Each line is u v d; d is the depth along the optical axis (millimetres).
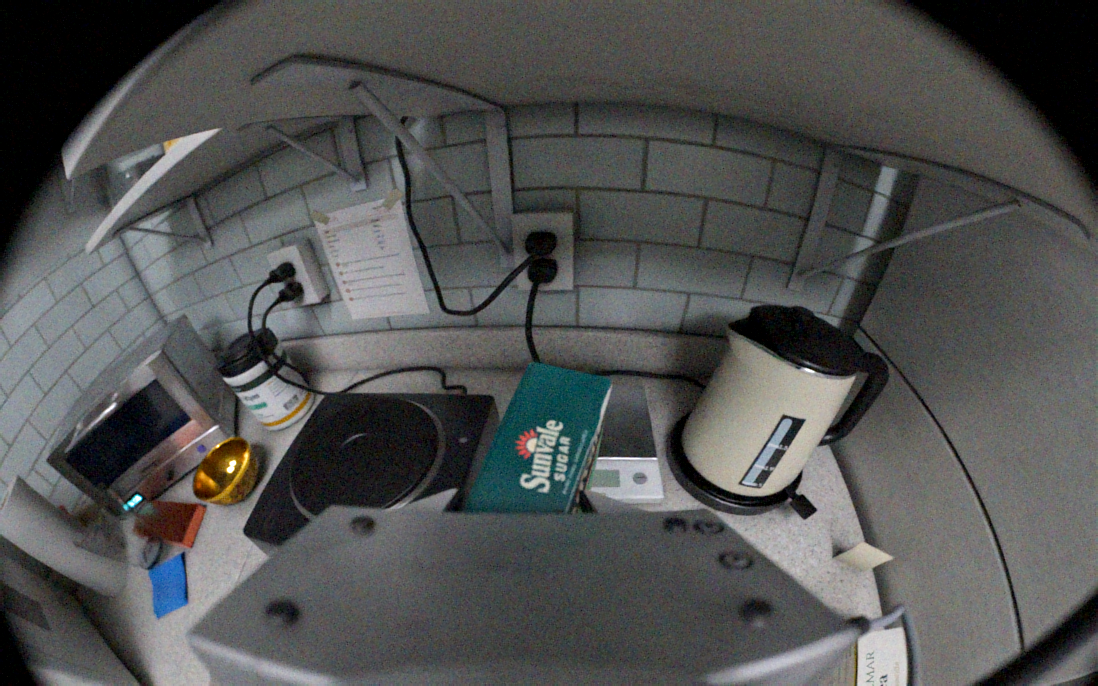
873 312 339
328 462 334
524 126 265
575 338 502
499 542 75
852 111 87
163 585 255
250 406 421
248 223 330
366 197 332
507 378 545
